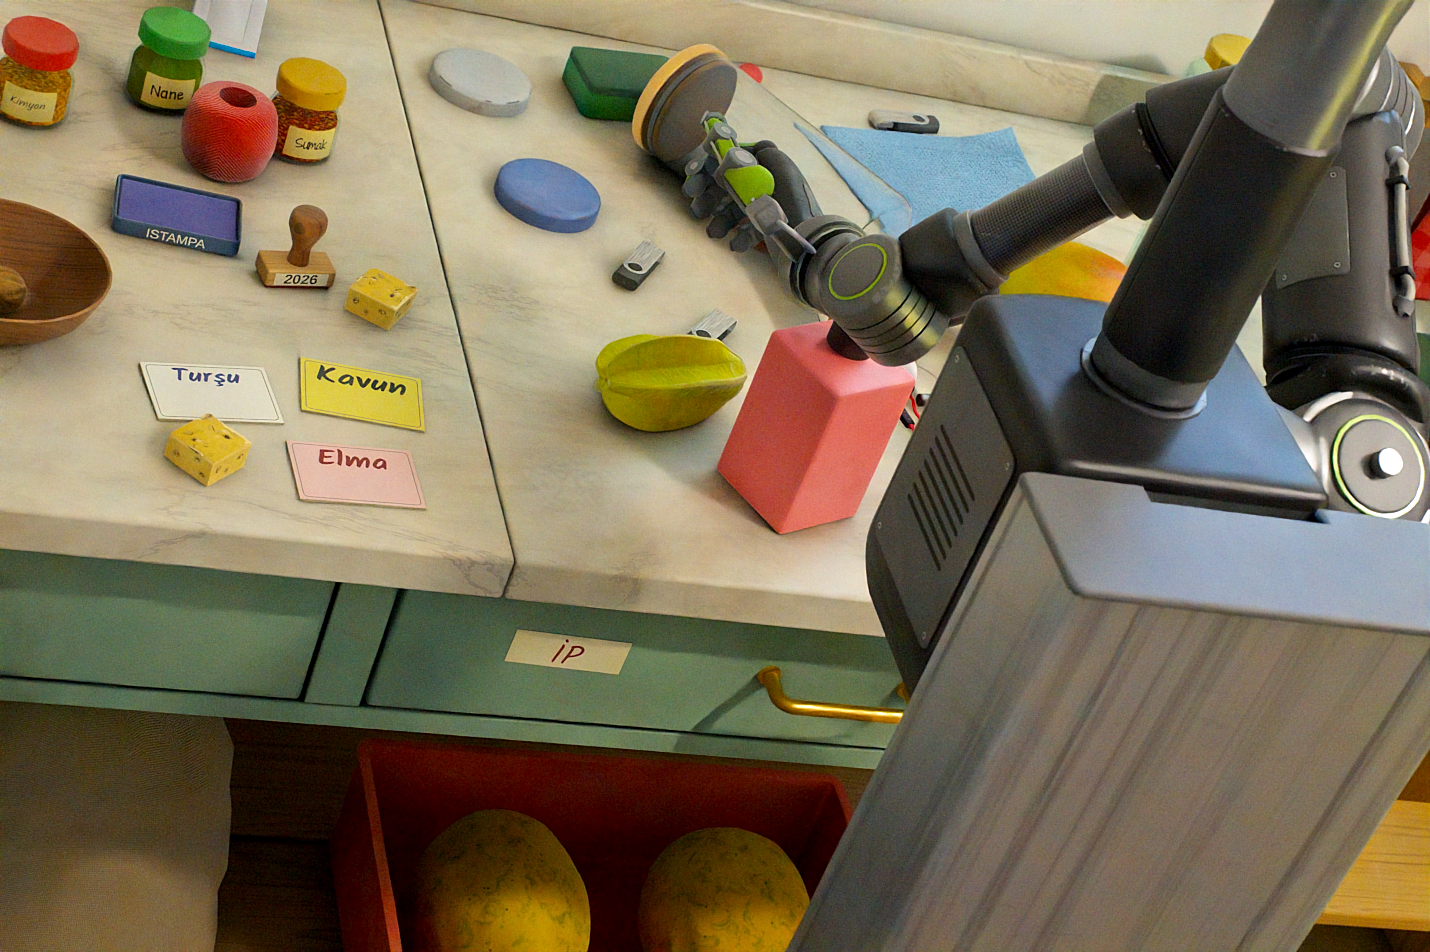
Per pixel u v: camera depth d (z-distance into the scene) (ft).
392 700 6.080
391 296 6.287
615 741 6.334
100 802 6.654
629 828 8.187
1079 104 8.332
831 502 6.189
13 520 5.401
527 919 7.313
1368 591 4.157
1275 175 4.197
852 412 5.986
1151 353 4.406
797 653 6.268
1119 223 7.943
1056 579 3.966
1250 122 4.180
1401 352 4.886
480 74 7.304
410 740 8.416
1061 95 8.294
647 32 7.826
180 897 6.990
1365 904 9.191
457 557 5.724
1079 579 3.927
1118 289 4.467
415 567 5.714
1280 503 4.417
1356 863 9.353
